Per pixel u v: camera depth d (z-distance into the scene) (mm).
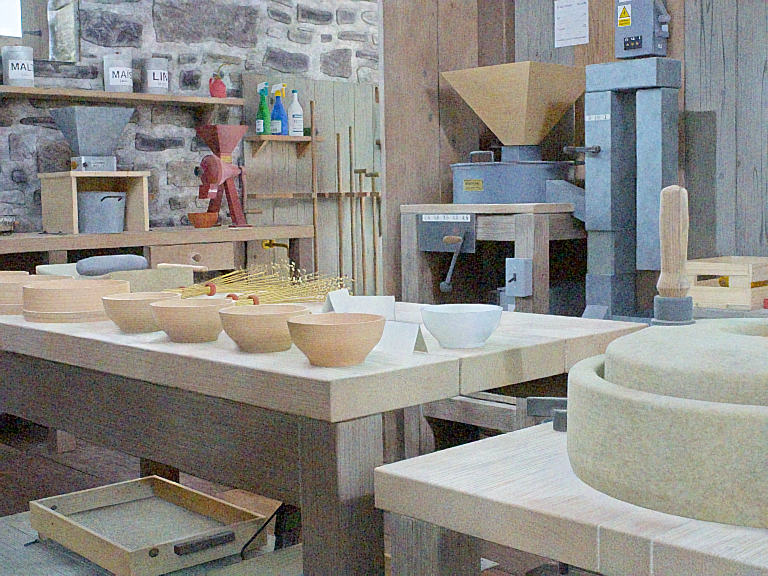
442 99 3946
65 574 2221
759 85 3320
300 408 1342
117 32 4904
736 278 2973
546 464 1261
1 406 2058
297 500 1390
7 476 3784
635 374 1138
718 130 3435
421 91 3867
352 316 1488
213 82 5148
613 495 1115
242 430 1469
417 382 1402
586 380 1176
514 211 3360
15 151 4596
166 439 1618
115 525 2412
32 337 1892
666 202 1279
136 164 5024
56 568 2258
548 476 1208
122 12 4925
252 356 1498
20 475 3795
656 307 1297
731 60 3383
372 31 6034
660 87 3183
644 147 3239
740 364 1059
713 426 1016
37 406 1940
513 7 4003
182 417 1580
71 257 4746
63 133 4415
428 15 3873
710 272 3030
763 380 1033
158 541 2308
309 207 5725
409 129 3834
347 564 1344
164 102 4957
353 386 1322
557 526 1065
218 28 5295
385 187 3769
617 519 1044
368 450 1360
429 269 3740
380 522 1381
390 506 1245
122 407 1710
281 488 1414
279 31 5563
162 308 1626
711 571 941
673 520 1036
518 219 3350
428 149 3908
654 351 1143
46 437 4401
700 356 1093
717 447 1015
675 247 1280
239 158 5432
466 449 1343
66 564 2282
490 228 3457
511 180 3500
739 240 3409
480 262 4144
